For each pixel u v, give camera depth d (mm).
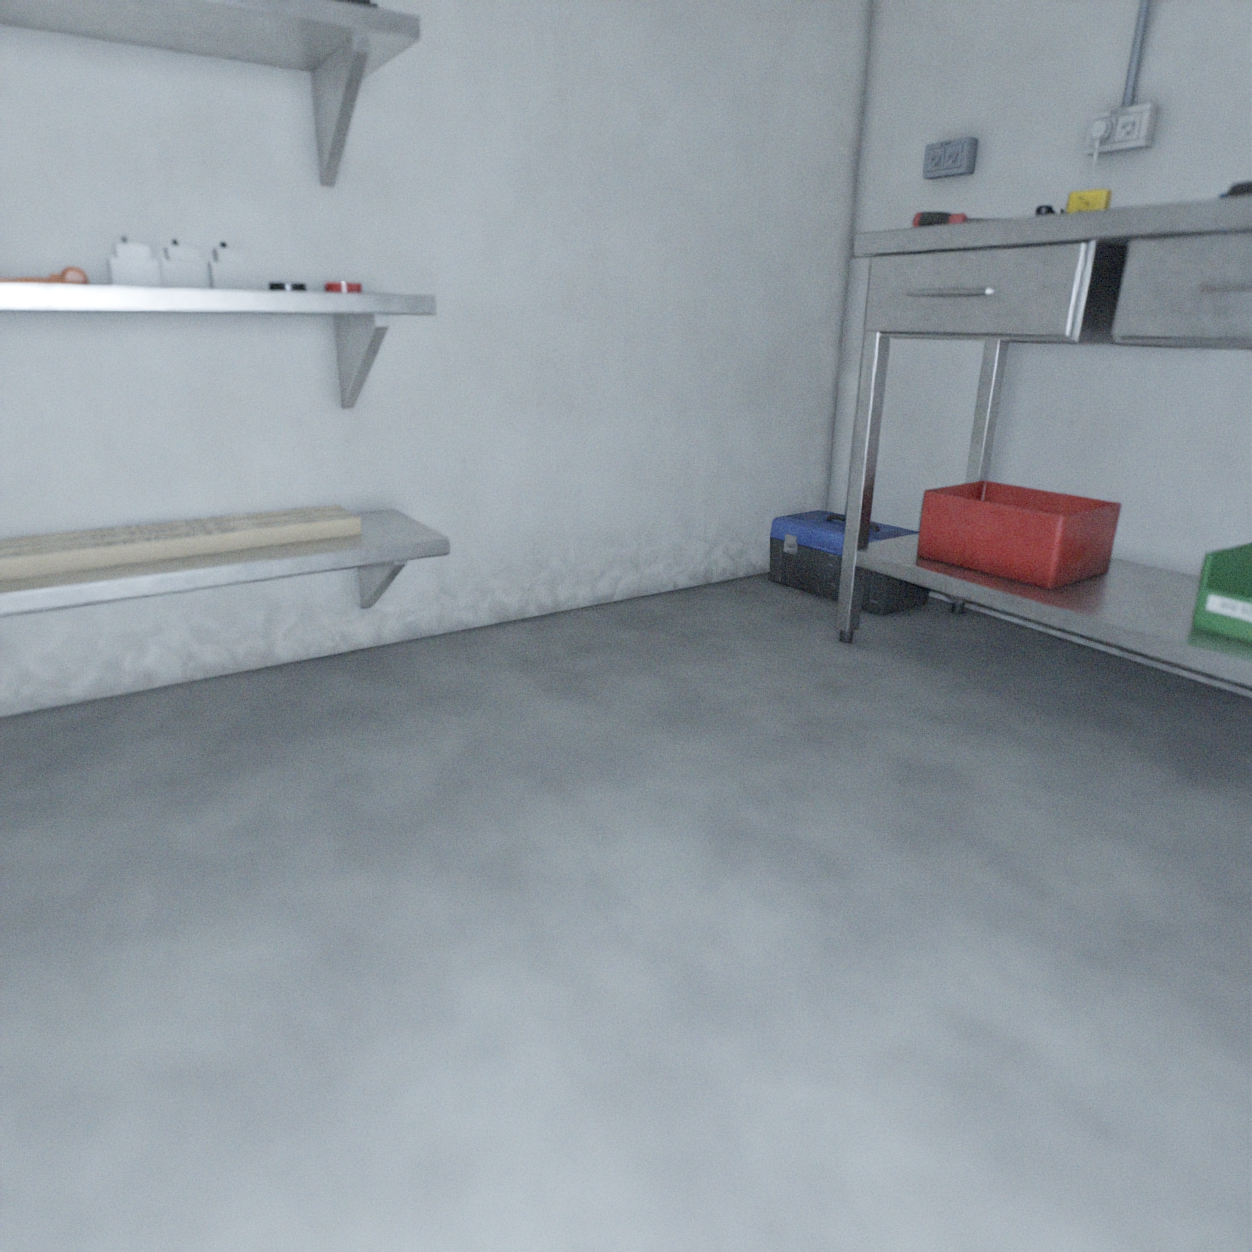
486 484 1931
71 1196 708
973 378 2076
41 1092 802
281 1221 690
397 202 1662
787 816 1264
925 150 2079
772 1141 763
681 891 1095
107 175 1409
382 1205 704
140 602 1615
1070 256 1362
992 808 1291
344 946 992
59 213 1389
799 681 1738
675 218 2001
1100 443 1850
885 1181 728
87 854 1154
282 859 1149
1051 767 1413
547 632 1991
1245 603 1335
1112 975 962
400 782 1342
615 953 986
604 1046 860
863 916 1053
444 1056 846
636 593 2251
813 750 1459
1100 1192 721
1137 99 1677
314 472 1721
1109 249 1374
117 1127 768
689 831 1223
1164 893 1103
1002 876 1132
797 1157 748
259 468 1663
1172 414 1721
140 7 1208
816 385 2388
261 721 1538
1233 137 1558
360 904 1063
